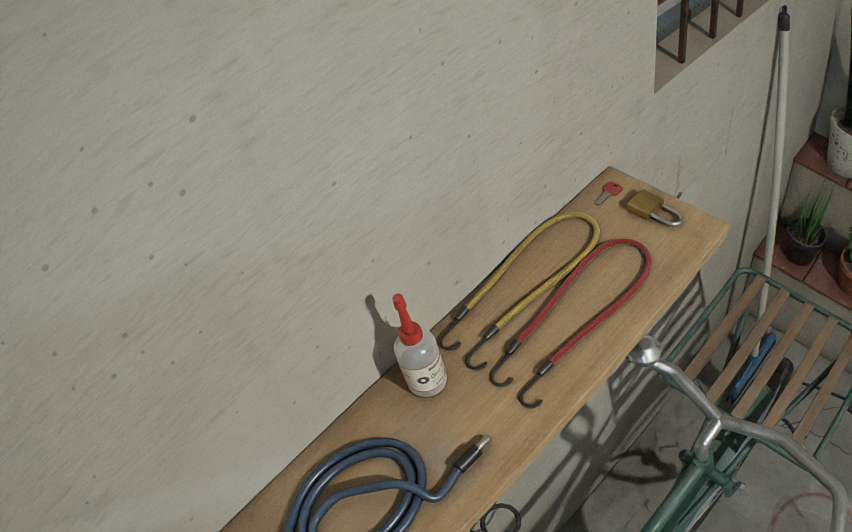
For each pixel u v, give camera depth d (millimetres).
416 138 613
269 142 486
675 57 995
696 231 850
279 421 671
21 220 351
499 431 715
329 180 558
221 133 447
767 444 1128
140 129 392
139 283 455
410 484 664
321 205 566
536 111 737
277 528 673
